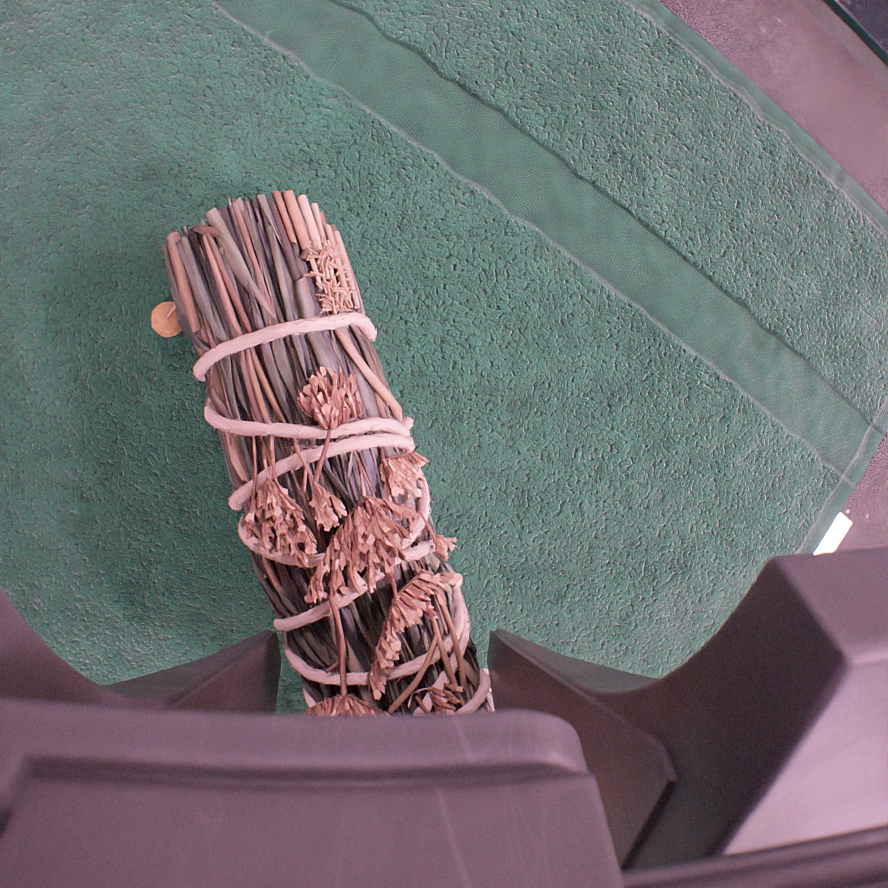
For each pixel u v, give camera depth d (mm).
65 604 144
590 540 167
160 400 145
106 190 139
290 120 145
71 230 138
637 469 168
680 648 175
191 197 143
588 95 157
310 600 115
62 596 144
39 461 141
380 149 150
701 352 168
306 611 123
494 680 139
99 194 139
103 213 139
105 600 146
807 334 174
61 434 141
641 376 166
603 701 78
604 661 171
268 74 143
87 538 144
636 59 159
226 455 125
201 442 147
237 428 117
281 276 117
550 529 165
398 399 155
